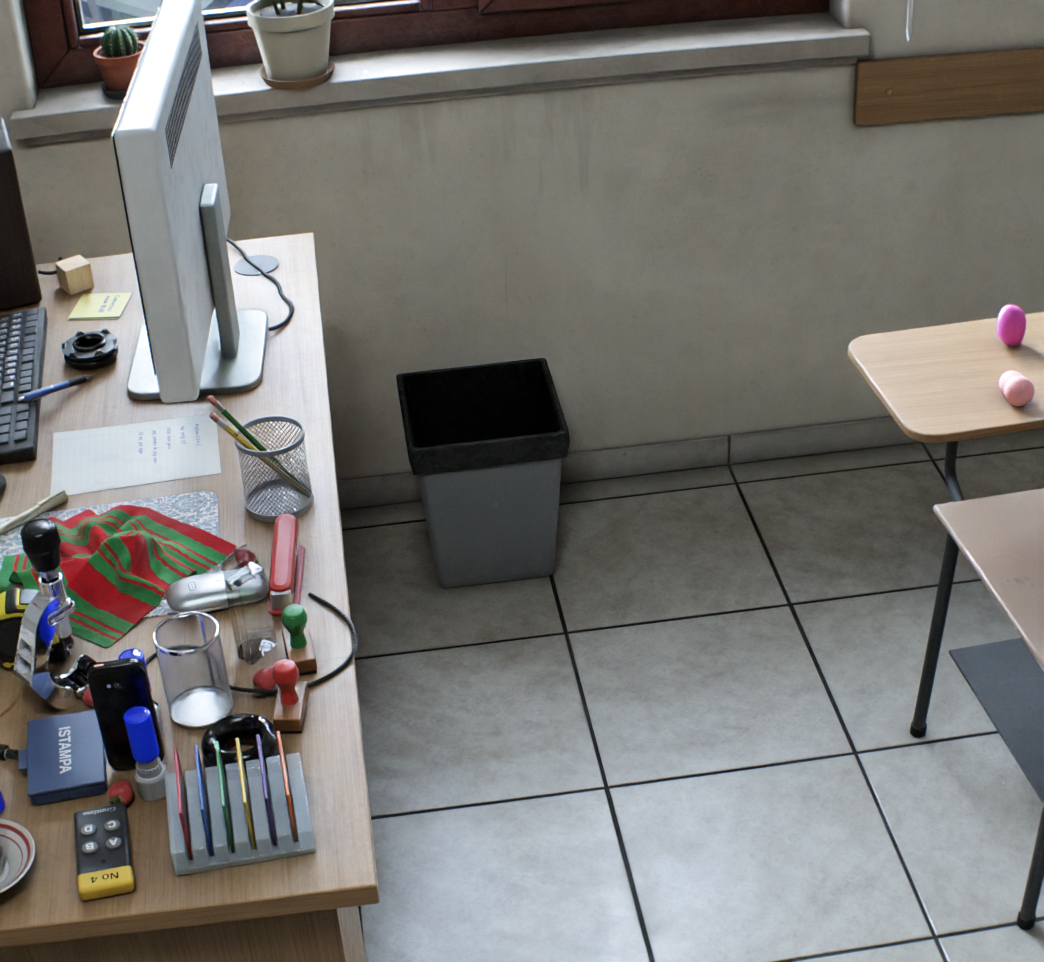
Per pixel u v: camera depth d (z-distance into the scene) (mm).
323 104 2914
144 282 2017
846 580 3134
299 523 2034
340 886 1549
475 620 3094
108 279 2608
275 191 3030
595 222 3146
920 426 2243
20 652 1736
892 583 3119
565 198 3112
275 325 2429
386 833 2661
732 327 3304
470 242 3135
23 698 1791
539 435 2988
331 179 3032
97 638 1868
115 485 2123
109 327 2476
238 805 1643
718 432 3430
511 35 3024
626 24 3040
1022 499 2518
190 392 2102
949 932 2430
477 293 3193
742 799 2682
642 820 2656
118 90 2883
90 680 1622
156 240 1989
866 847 2580
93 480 2135
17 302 2534
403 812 2699
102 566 1921
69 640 1756
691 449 3436
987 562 2396
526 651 3015
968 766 2712
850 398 3428
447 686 2947
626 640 3025
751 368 3360
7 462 2176
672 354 3319
